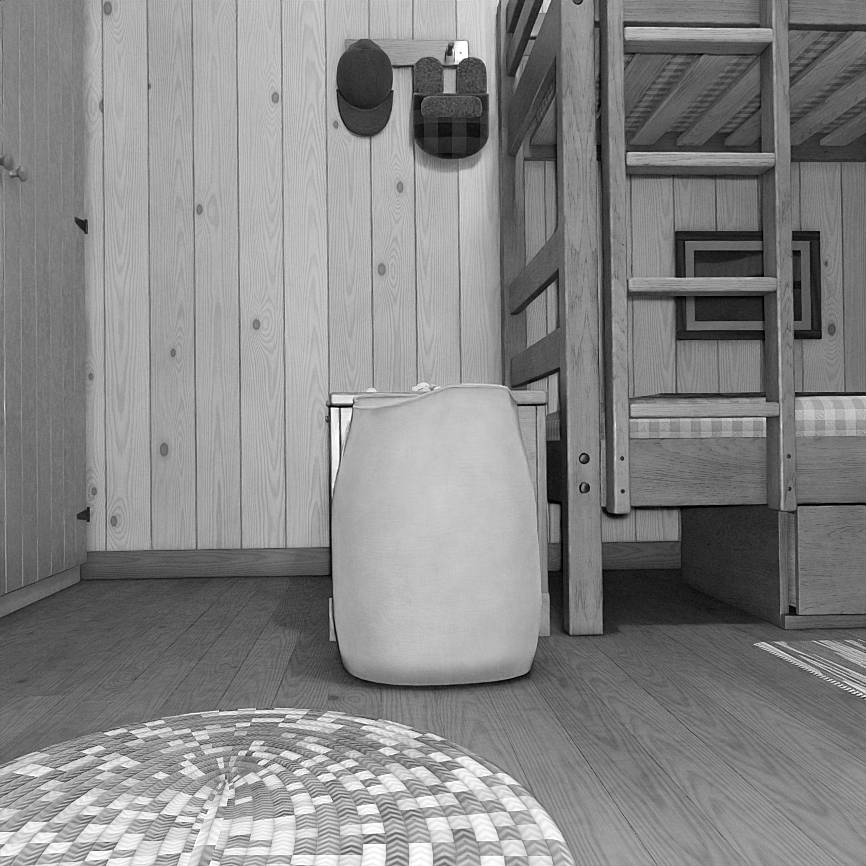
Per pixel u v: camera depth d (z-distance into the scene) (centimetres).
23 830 101.3
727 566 242.2
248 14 307.9
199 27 307.0
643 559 311.4
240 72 307.5
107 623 225.4
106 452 303.5
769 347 205.1
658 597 254.1
